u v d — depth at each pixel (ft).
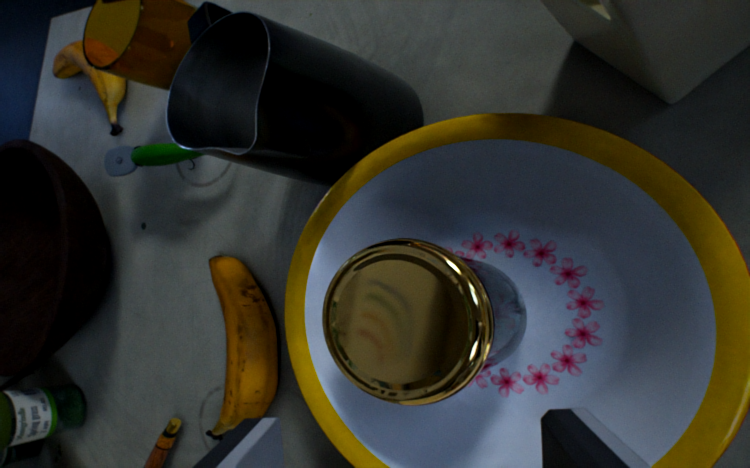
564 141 0.730
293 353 0.980
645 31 0.560
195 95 0.952
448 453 0.857
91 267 1.437
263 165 0.889
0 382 2.072
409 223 0.972
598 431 0.311
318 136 0.851
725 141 0.755
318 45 0.843
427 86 1.047
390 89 0.955
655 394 0.697
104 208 1.700
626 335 0.789
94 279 1.466
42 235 1.833
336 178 0.990
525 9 0.942
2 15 9.260
